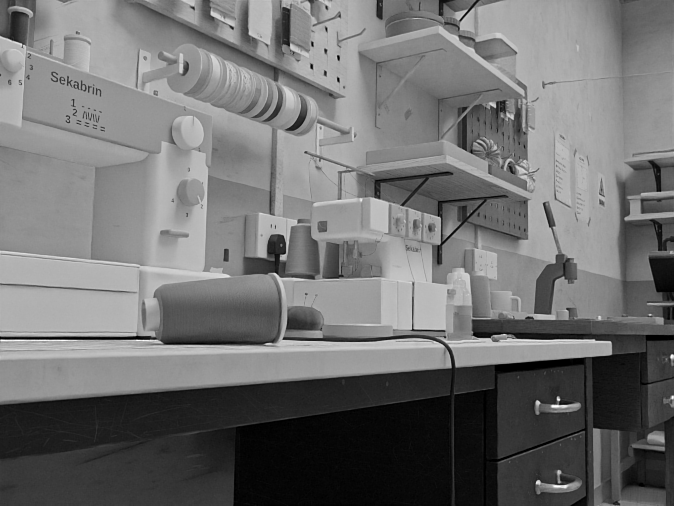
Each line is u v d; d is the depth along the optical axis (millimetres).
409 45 1735
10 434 408
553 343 1073
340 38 1661
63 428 436
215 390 542
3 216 1012
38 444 422
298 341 844
